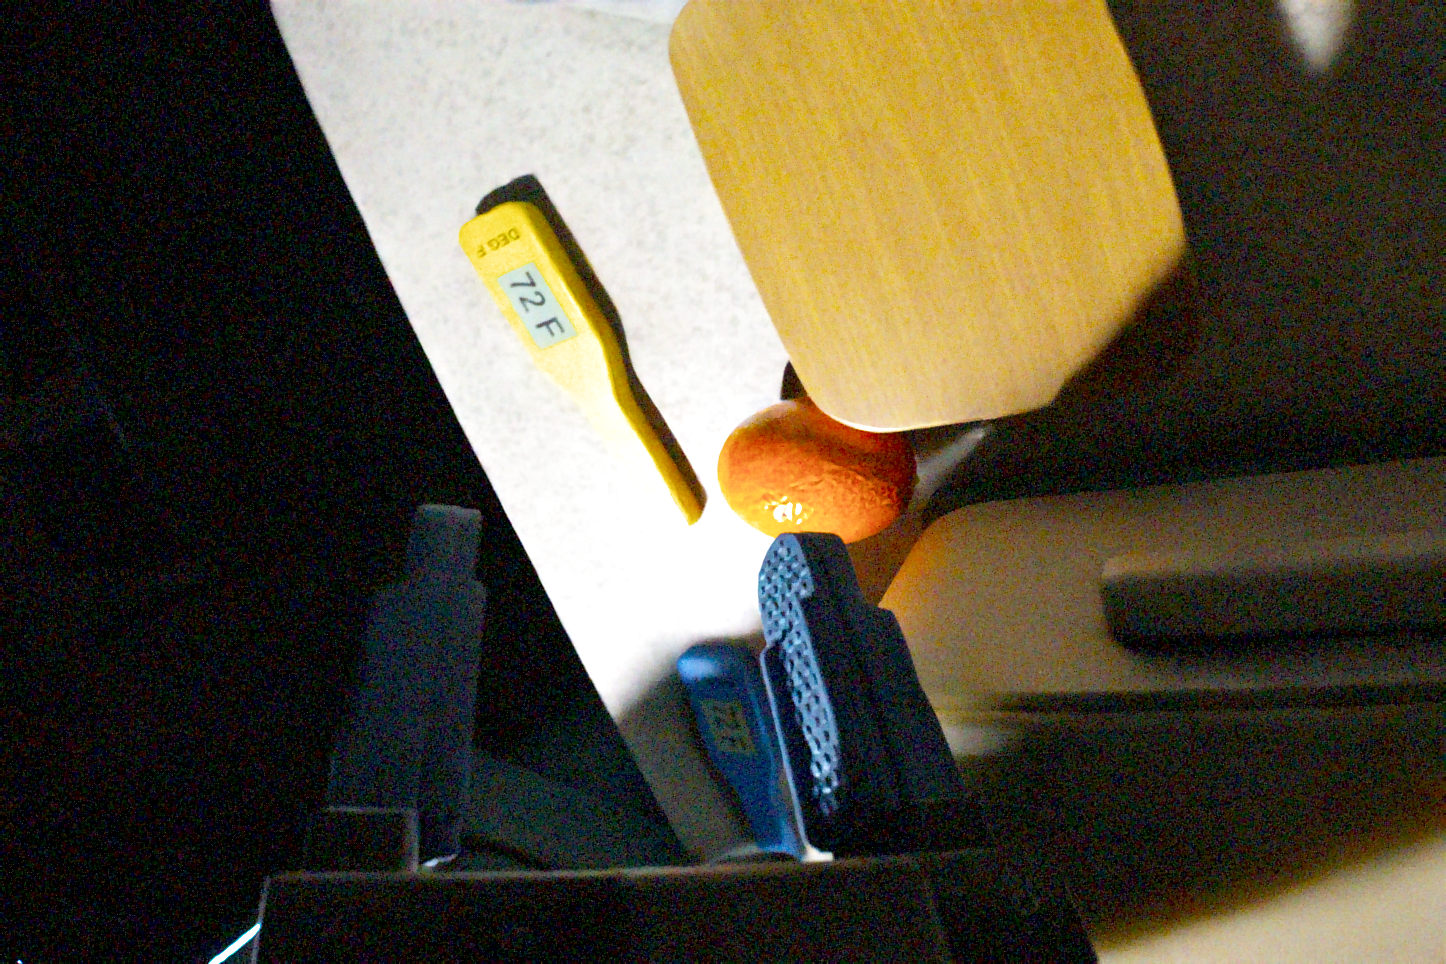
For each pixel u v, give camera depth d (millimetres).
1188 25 243
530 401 418
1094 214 228
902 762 121
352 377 1716
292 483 1960
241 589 2279
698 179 332
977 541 251
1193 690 148
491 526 1750
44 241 1971
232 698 2628
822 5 230
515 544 1745
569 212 362
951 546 255
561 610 478
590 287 375
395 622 121
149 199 1737
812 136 249
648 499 396
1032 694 162
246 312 1762
